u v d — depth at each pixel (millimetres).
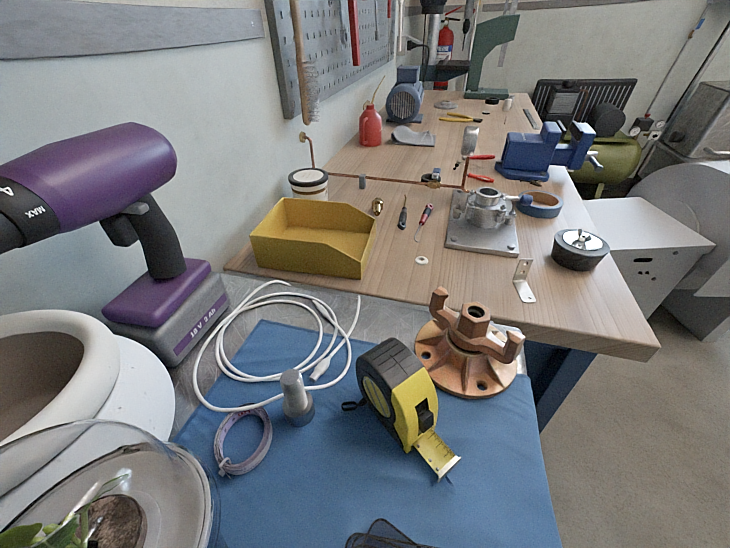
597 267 597
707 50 2263
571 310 513
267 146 689
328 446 308
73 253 363
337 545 251
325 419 328
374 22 1202
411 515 266
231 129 573
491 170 958
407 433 279
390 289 555
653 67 2360
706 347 1570
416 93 1224
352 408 331
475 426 321
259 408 325
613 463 1176
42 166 245
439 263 611
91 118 361
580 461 1178
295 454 302
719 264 1289
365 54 1215
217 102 531
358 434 316
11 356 282
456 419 327
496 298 536
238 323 431
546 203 790
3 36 292
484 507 270
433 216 748
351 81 1065
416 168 974
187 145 486
